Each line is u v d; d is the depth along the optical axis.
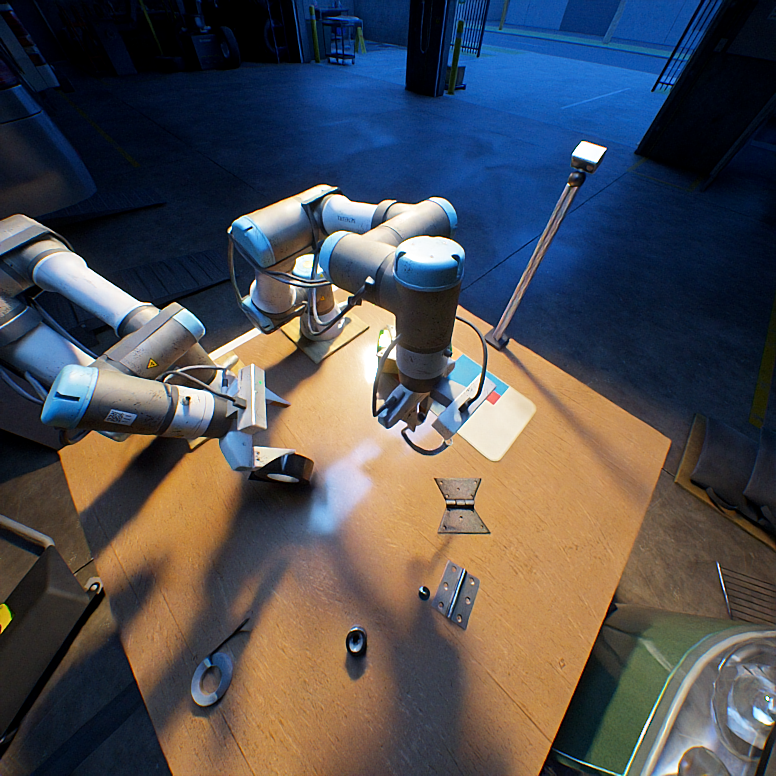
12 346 0.352
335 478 0.583
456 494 0.570
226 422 0.372
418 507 0.556
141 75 6.515
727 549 1.167
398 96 5.772
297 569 0.490
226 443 0.374
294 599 0.465
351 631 0.425
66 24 6.206
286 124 4.390
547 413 0.689
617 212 2.990
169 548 0.499
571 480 0.596
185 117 4.503
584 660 0.432
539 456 0.625
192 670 0.410
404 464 0.605
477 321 0.868
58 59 7.656
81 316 1.598
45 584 0.909
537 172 3.561
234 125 4.298
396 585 0.482
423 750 0.374
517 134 4.501
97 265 2.151
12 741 0.790
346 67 7.697
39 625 0.858
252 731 0.377
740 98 3.332
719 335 1.936
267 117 4.594
